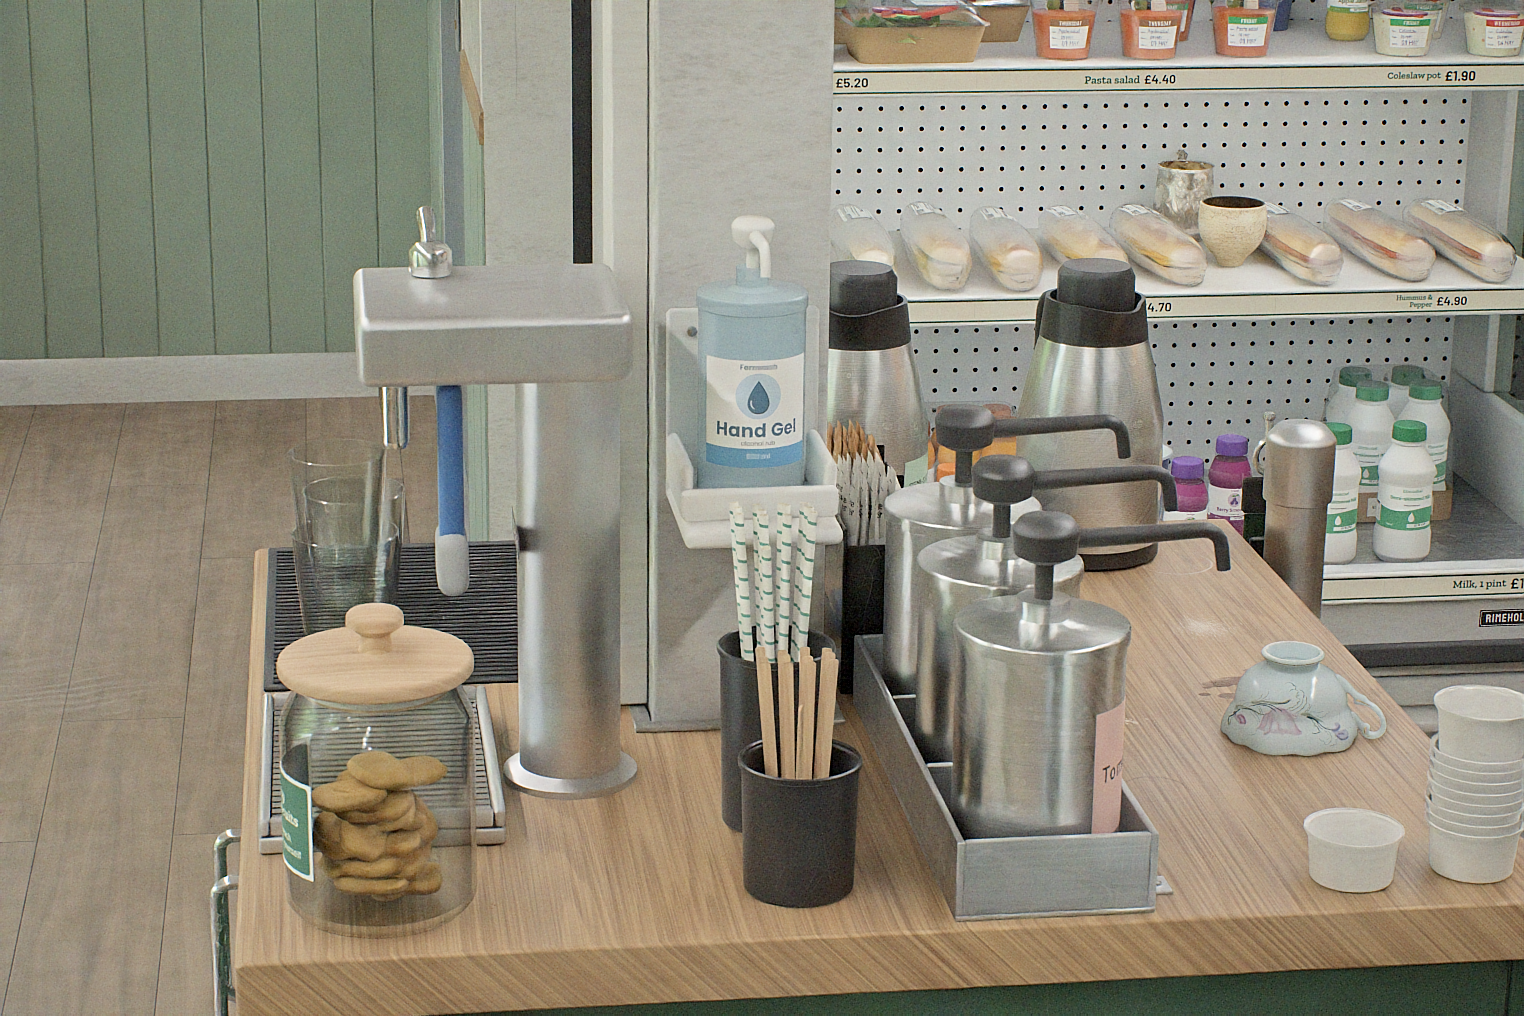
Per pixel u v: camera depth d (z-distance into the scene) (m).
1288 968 1.935
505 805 2.072
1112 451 2.523
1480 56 3.983
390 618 1.856
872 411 2.499
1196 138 4.302
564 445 2.023
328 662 1.854
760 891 1.926
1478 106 4.314
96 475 5.923
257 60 6.257
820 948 1.887
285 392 6.459
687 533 2.052
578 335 1.960
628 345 1.968
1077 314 2.511
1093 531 1.909
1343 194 4.355
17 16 6.169
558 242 4.360
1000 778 1.907
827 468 2.082
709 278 2.126
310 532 5.601
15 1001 3.807
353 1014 1.858
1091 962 1.915
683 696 2.211
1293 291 3.952
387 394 1.977
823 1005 1.912
